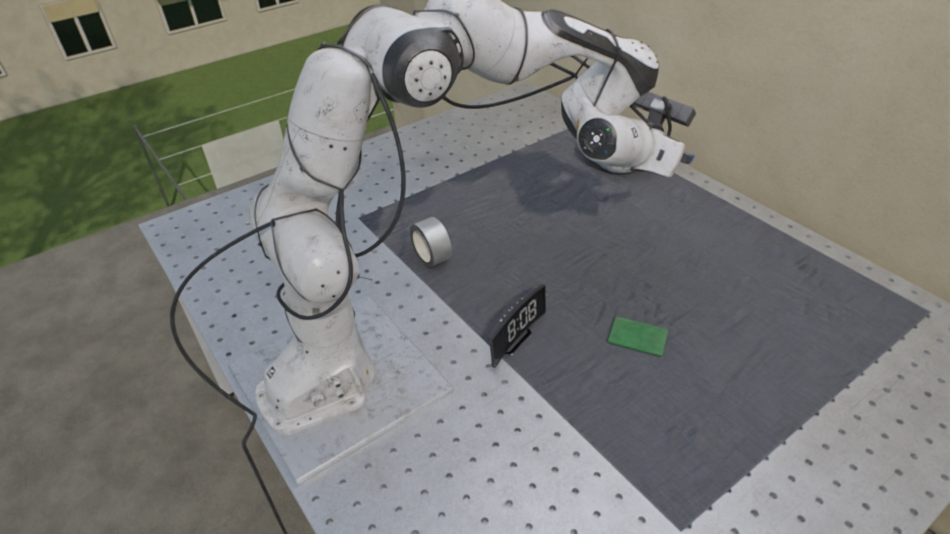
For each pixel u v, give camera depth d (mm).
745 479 1068
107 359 2245
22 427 2040
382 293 1432
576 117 1112
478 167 1807
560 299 1400
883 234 1465
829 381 1213
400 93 858
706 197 1668
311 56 876
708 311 1360
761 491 1051
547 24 970
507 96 2128
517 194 1702
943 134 1280
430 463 1108
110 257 2668
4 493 1867
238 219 1656
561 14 990
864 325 1317
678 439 1128
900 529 998
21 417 2069
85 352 2273
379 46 865
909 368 1232
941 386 1198
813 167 1536
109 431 2019
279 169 939
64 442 1993
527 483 1074
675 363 1257
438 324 1356
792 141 1552
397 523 1028
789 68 1482
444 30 866
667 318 1348
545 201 1675
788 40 1456
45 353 2275
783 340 1293
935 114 1276
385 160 1851
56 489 1872
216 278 1486
